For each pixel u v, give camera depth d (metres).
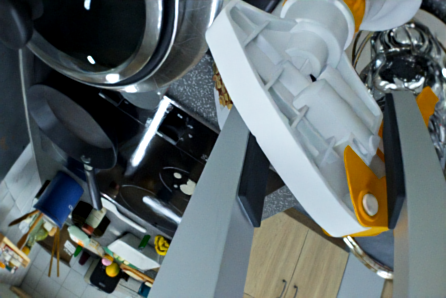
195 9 0.185
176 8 0.174
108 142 0.692
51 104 0.677
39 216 1.001
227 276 0.074
